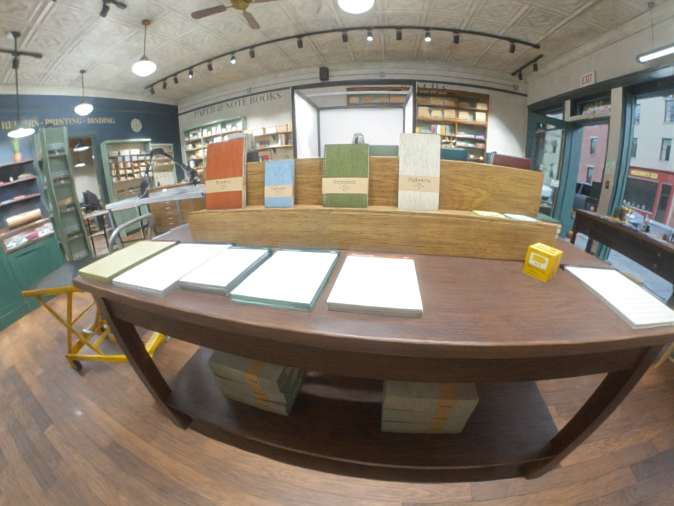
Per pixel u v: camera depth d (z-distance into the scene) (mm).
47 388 728
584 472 495
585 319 300
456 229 544
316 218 596
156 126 4493
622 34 1059
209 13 1501
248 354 452
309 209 589
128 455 611
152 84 3394
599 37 1365
